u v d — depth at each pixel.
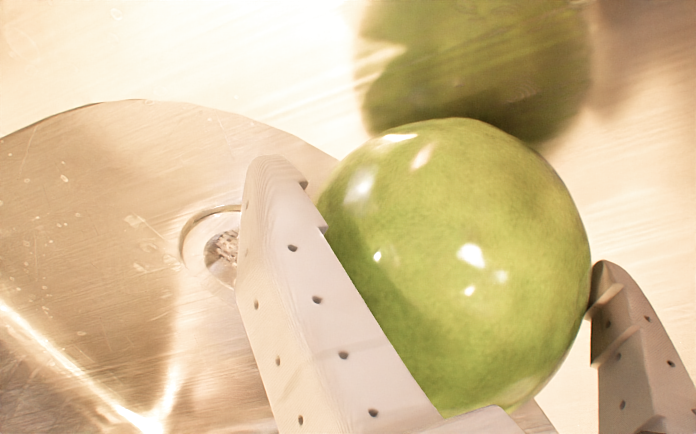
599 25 0.185
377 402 0.141
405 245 0.167
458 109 0.206
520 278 0.167
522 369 0.170
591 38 0.188
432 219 0.167
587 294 0.182
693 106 0.194
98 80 0.218
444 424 0.130
